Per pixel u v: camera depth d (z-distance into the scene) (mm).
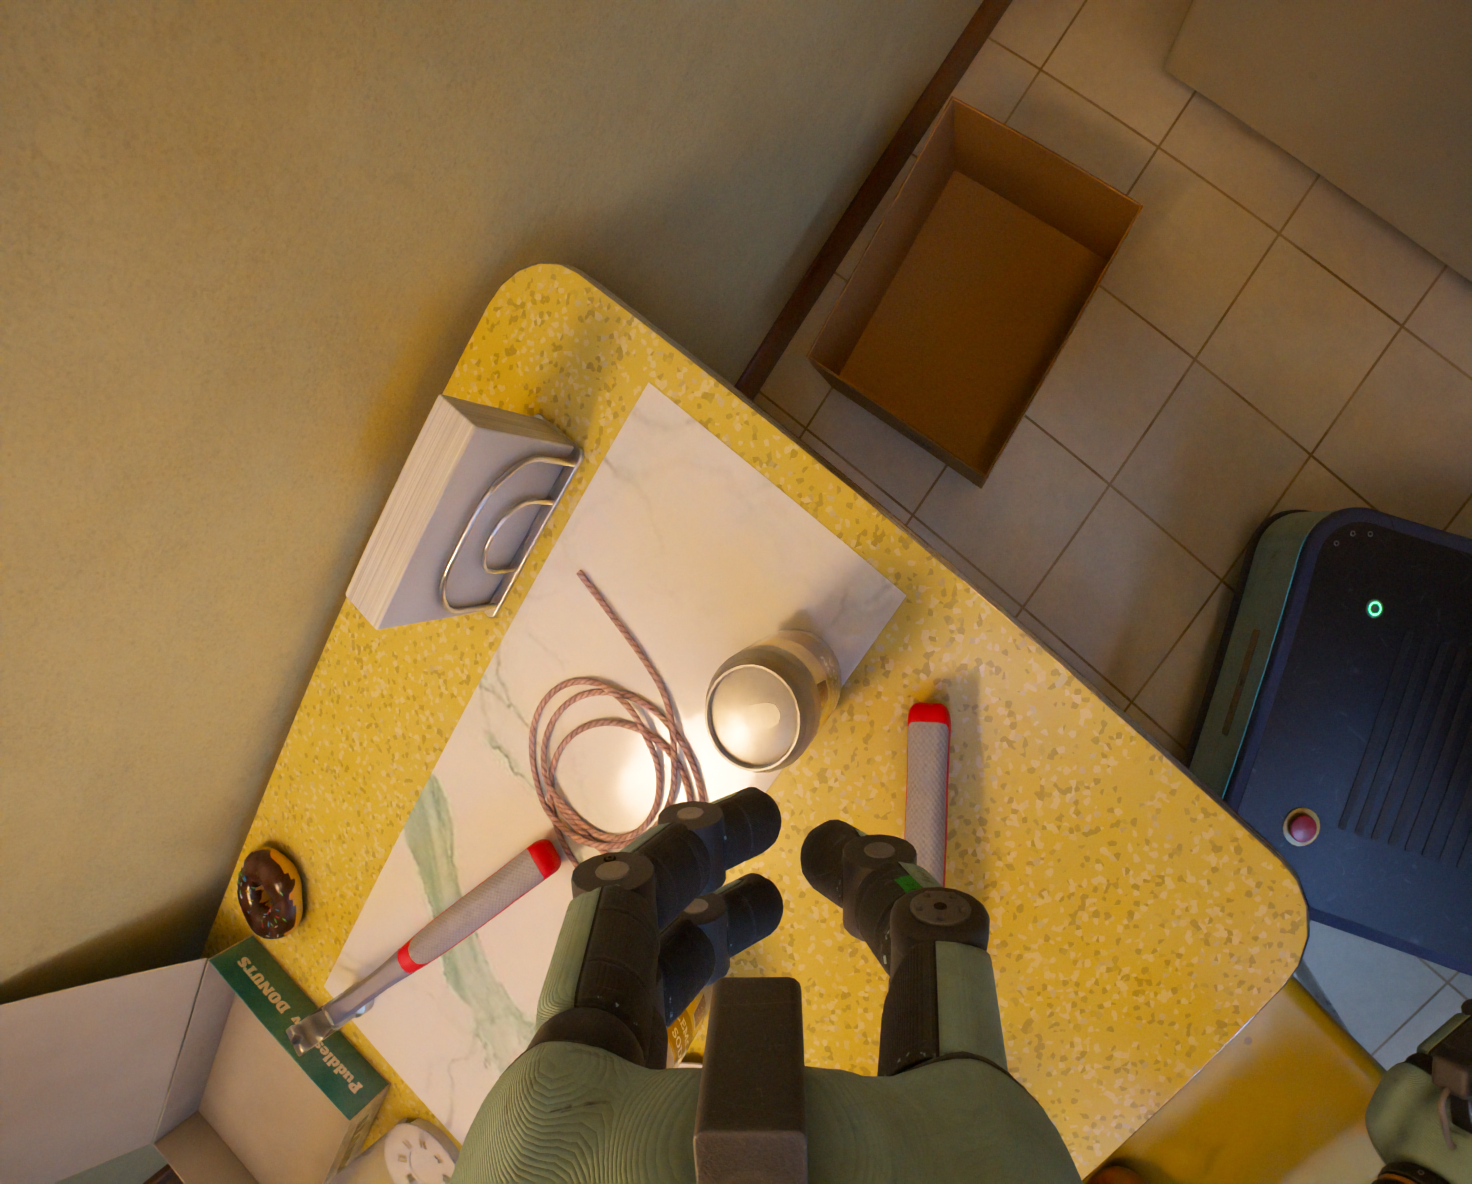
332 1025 586
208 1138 765
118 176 310
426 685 615
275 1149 743
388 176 441
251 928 670
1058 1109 485
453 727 609
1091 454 1119
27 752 445
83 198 303
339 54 364
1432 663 780
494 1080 631
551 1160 103
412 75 409
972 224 1138
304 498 551
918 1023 151
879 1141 99
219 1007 720
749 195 849
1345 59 764
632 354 536
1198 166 1031
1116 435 1105
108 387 364
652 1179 93
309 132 378
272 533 542
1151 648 1113
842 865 235
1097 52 1058
